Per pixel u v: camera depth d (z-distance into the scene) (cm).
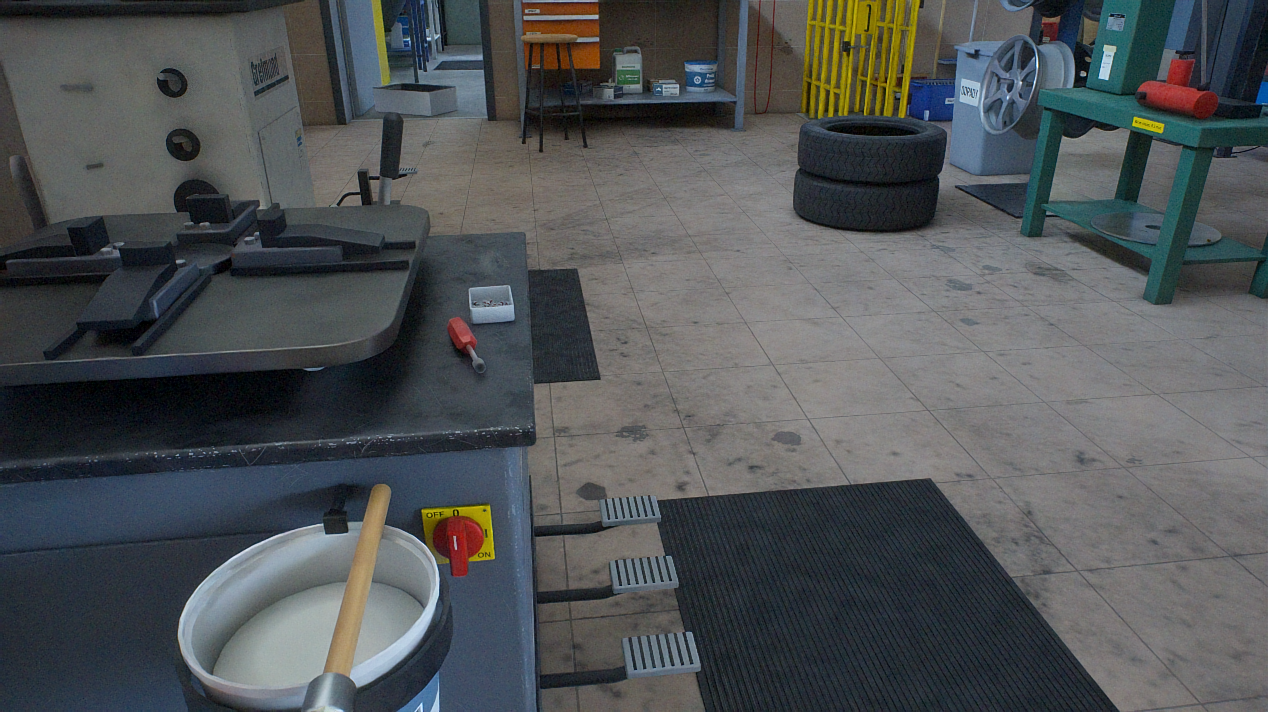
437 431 75.4
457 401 80.5
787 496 173.8
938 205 381.7
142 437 74.6
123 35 194.0
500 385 83.5
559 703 126.1
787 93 609.9
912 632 138.4
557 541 161.4
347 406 79.7
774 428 200.1
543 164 462.3
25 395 82.0
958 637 137.4
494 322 98.0
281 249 94.3
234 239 102.8
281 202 226.7
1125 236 288.5
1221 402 210.9
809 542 160.3
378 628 70.5
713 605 144.4
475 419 77.3
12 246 94.5
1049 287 285.5
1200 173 253.1
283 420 77.3
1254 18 269.1
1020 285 287.4
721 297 278.2
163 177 208.0
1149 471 182.6
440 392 82.2
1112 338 246.8
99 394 82.1
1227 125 247.5
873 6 504.7
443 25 1112.1
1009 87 368.6
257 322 81.5
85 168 197.3
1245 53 273.2
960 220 359.5
